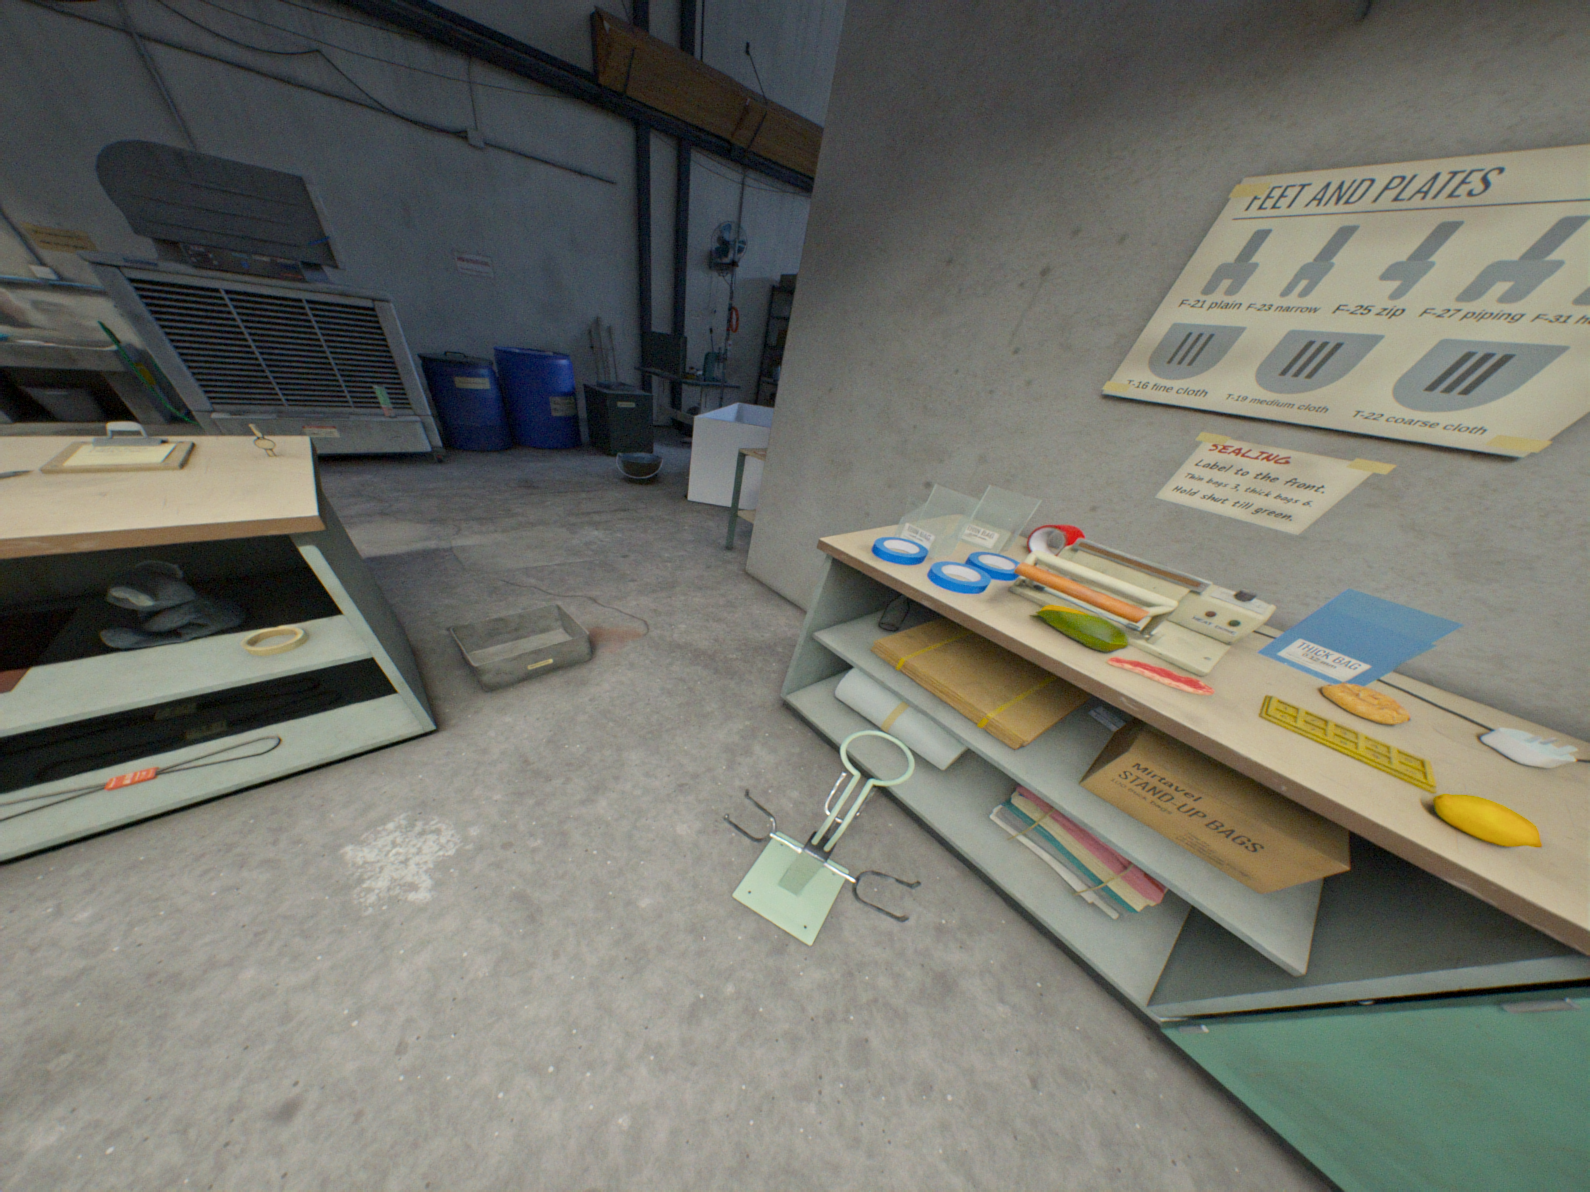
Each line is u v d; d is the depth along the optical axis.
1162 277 0.886
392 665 1.045
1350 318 0.734
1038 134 0.950
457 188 3.642
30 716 0.767
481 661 1.566
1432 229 0.656
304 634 1.005
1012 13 0.916
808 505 1.881
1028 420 1.151
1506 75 0.589
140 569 0.910
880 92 1.146
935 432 1.351
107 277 2.130
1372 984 0.586
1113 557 0.875
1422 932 0.589
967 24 0.974
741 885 1.035
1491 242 0.627
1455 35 0.604
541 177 3.863
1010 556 1.101
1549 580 0.690
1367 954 0.619
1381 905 0.670
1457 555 0.743
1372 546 0.806
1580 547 0.662
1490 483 0.699
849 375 1.509
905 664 1.156
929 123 1.090
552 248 4.205
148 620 0.922
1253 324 0.812
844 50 1.175
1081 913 0.992
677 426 5.583
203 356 2.467
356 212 3.442
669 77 3.679
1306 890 0.780
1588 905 0.446
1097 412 1.038
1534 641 0.717
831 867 0.908
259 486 0.821
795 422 1.772
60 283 2.945
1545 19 0.561
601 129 3.872
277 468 0.906
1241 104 0.749
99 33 2.536
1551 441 0.644
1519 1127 0.513
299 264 2.403
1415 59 0.630
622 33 3.339
